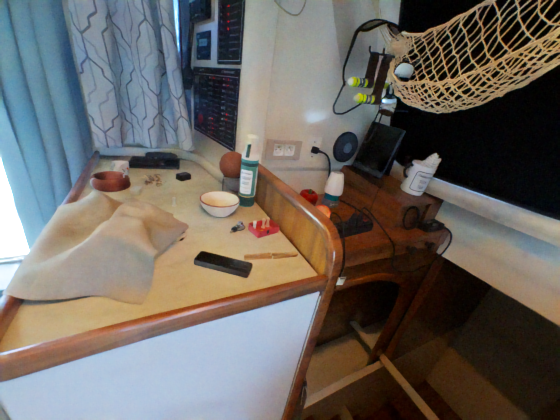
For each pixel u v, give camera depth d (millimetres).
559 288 809
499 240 928
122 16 993
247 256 633
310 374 1489
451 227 1070
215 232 730
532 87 703
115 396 460
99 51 928
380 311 1858
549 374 1540
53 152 992
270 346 621
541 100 698
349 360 1608
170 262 583
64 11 968
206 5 942
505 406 1750
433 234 1013
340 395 1397
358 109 1090
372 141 1117
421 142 1067
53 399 402
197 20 1039
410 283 1168
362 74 1031
